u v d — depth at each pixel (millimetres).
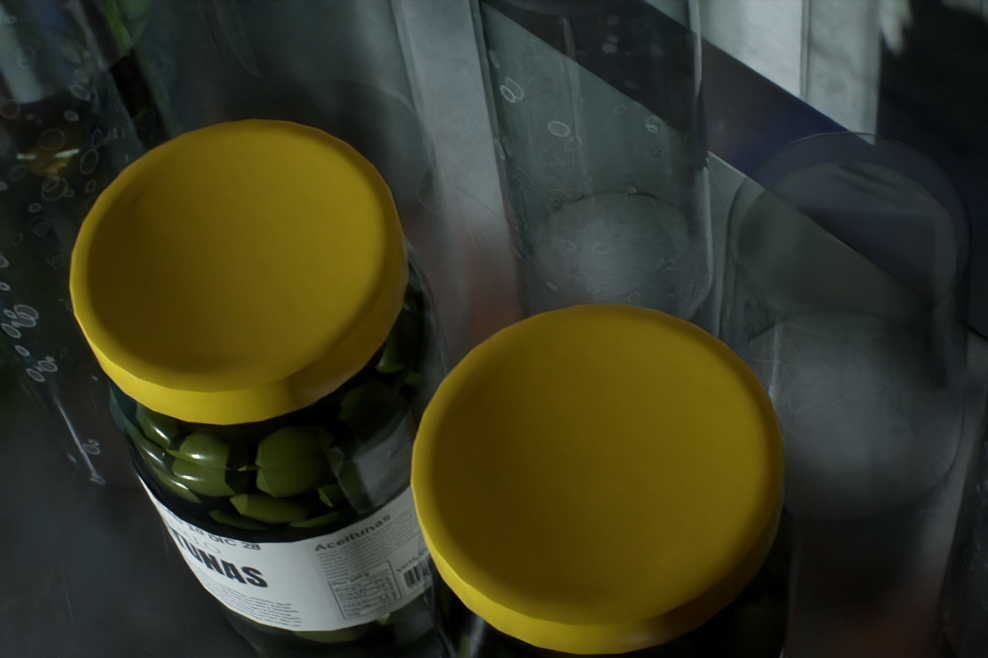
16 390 608
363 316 431
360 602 507
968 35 553
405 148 642
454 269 613
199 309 438
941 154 605
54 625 560
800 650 528
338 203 450
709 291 597
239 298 438
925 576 536
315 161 457
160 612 558
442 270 613
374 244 441
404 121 649
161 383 427
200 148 463
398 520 485
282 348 429
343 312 432
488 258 614
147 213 455
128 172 462
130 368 430
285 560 482
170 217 453
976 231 620
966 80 569
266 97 662
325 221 447
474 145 639
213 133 465
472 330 599
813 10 604
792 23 618
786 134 668
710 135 709
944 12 554
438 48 665
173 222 453
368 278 436
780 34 628
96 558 571
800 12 610
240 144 463
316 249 443
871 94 612
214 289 440
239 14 685
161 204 456
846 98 624
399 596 513
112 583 565
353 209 448
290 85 664
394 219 444
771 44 636
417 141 643
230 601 518
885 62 594
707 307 594
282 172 457
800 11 610
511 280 608
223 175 458
